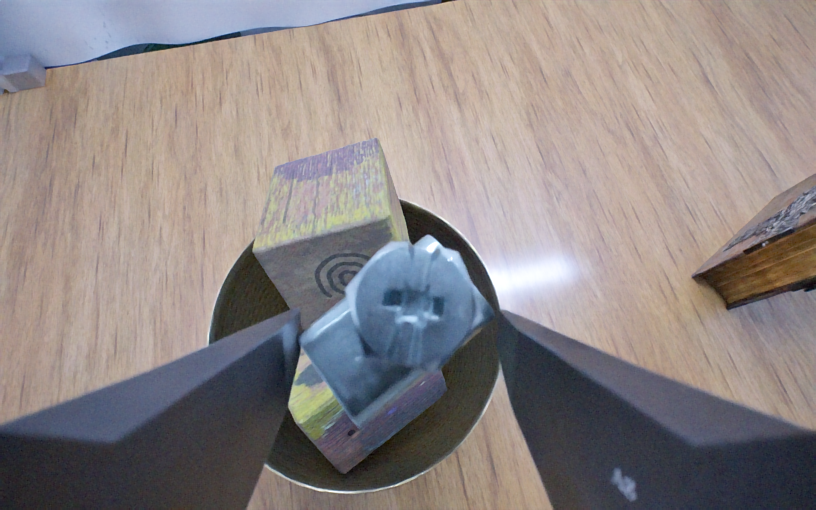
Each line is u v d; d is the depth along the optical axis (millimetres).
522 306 392
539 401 76
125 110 492
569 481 66
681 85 487
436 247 99
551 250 412
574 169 447
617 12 535
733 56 502
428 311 73
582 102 481
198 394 57
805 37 511
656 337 378
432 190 441
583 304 391
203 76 509
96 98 500
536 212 429
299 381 209
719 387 361
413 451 269
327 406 198
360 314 69
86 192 450
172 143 472
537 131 467
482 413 219
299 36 531
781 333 377
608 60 504
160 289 406
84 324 394
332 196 203
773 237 306
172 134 477
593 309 389
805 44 507
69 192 450
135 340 387
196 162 461
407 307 75
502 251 413
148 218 436
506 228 422
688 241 413
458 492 335
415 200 437
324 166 229
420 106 484
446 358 68
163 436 50
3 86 495
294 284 202
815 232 288
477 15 538
